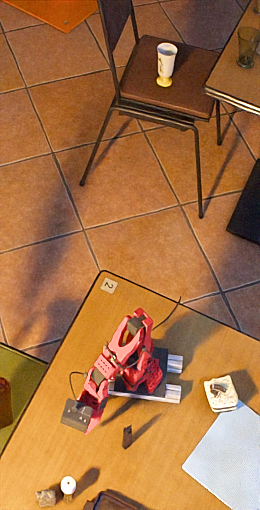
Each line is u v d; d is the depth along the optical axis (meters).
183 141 3.700
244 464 2.064
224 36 4.115
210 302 3.245
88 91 3.875
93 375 1.951
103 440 2.104
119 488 2.039
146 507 2.014
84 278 3.304
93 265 3.336
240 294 3.265
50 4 4.229
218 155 3.657
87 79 3.921
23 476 2.056
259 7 2.990
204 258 3.357
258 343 2.247
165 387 2.135
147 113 3.159
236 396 2.110
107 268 3.328
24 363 2.528
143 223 3.448
